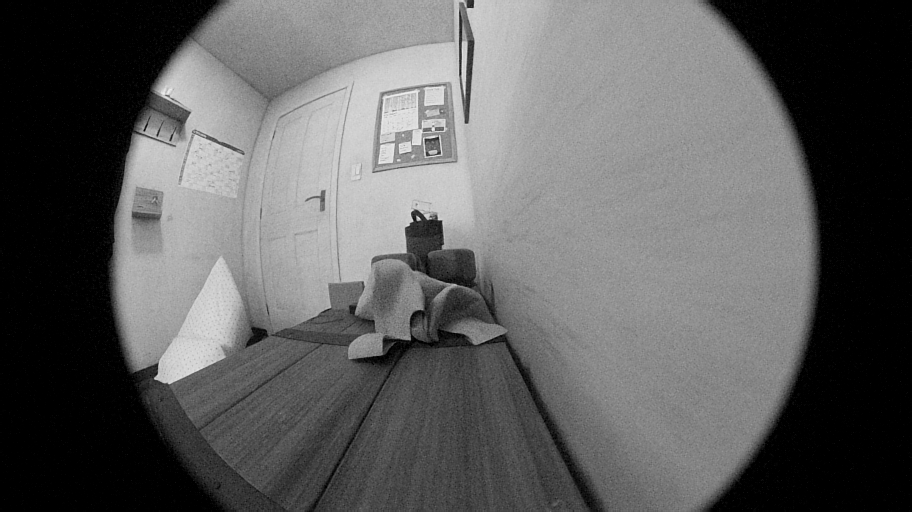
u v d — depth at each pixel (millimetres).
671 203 57
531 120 196
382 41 960
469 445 88
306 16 389
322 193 1106
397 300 272
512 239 362
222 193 809
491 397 137
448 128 1110
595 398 112
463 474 65
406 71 1102
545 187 198
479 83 452
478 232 986
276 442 54
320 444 70
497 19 181
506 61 215
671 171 53
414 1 606
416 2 619
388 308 270
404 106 1099
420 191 1123
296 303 1118
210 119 435
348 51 952
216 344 402
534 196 233
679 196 52
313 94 1085
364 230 1120
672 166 52
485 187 616
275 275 1114
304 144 1109
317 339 247
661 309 66
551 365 205
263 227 1100
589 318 135
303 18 392
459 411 122
